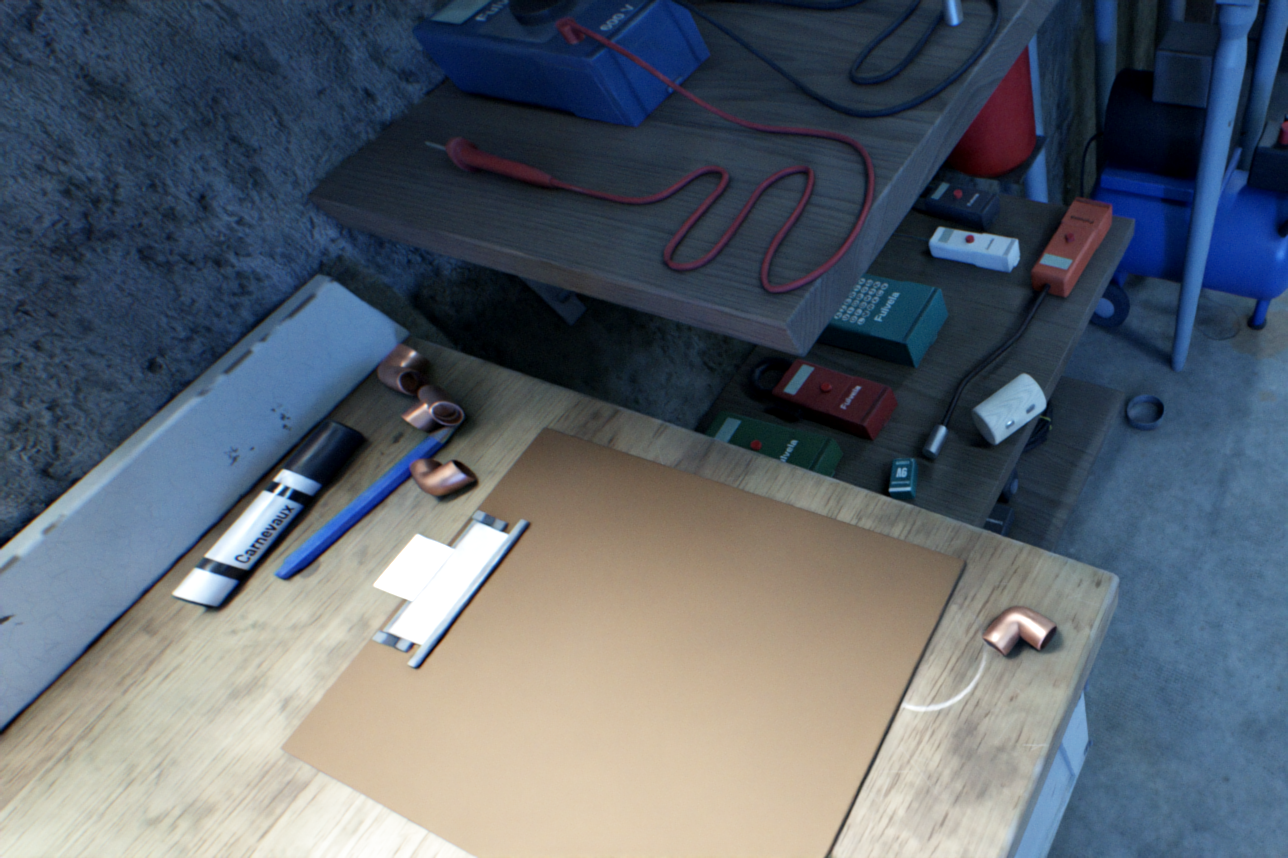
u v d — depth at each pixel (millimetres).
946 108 352
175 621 358
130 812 312
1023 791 273
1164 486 1311
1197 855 1020
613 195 344
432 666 325
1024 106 857
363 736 312
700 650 313
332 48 380
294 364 393
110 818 312
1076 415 1075
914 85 364
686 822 279
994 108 831
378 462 394
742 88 382
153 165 336
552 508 360
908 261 791
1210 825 1036
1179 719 1112
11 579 325
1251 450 1326
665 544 342
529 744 302
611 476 365
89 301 334
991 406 622
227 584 357
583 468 370
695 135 366
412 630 330
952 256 774
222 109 353
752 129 363
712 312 309
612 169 360
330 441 383
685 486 357
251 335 379
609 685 310
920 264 786
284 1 357
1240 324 1471
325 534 365
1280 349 1429
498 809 290
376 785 301
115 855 303
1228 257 1230
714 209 335
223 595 357
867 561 325
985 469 648
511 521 359
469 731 308
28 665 339
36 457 332
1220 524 1262
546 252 335
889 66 376
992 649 301
